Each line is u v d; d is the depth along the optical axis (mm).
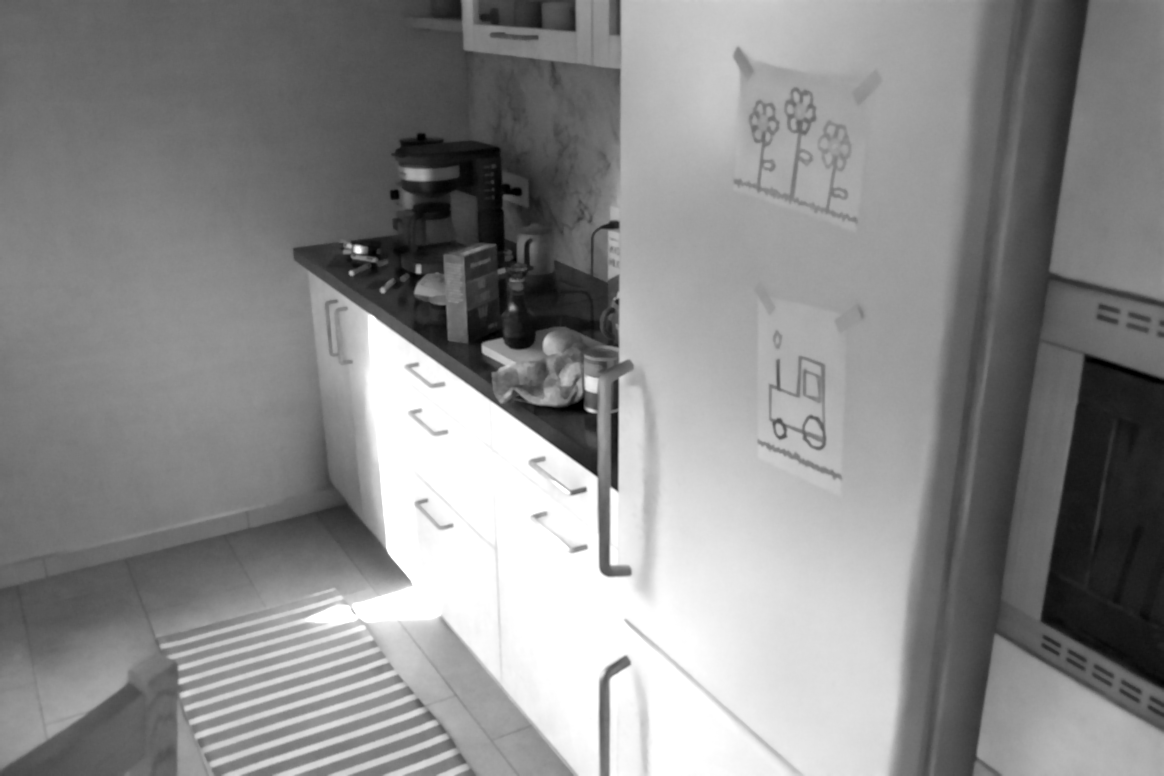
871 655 1232
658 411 1530
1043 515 1099
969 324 1062
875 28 1052
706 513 1473
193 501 3421
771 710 1426
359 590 3177
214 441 3396
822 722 1335
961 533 1167
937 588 1170
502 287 2885
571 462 2043
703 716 1581
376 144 3366
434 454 2689
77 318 3082
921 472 1111
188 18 2989
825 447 1232
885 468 1155
